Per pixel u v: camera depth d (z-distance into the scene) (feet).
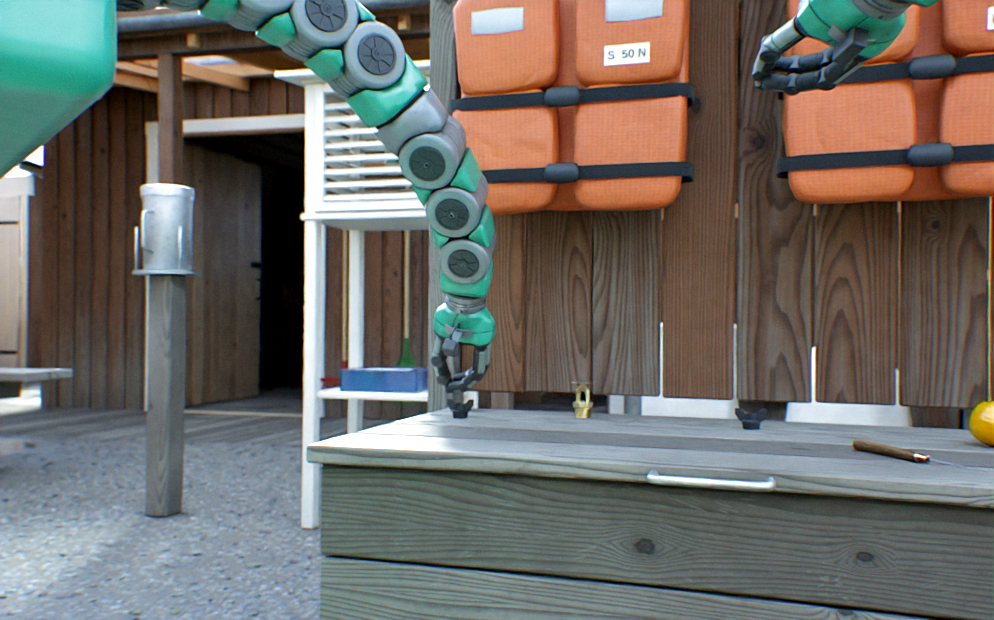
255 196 25.560
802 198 4.396
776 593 3.198
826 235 4.764
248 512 10.527
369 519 3.659
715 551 3.259
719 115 4.928
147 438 10.328
